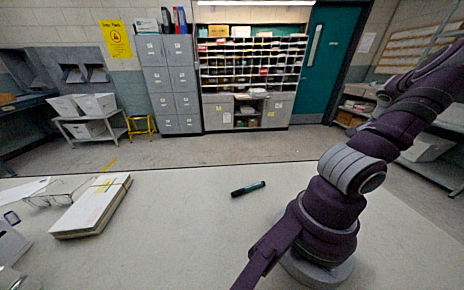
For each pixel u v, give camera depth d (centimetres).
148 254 35.0
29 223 42.6
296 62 237.7
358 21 238.8
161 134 281.9
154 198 49.9
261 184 52.5
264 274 22.2
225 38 221.1
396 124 18.9
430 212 135.1
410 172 184.2
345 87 273.6
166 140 276.4
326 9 229.9
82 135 248.9
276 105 270.9
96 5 201.7
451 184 150.6
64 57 229.2
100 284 30.3
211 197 49.8
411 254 34.0
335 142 257.1
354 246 26.1
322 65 272.4
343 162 20.7
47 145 267.4
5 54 218.8
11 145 230.6
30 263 33.9
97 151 244.9
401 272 31.2
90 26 212.7
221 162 210.7
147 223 42.0
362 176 18.9
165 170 63.2
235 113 286.8
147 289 29.5
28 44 218.5
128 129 290.2
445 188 160.1
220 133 300.1
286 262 30.5
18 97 230.9
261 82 264.5
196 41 213.1
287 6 215.8
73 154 237.8
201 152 235.9
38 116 267.6
